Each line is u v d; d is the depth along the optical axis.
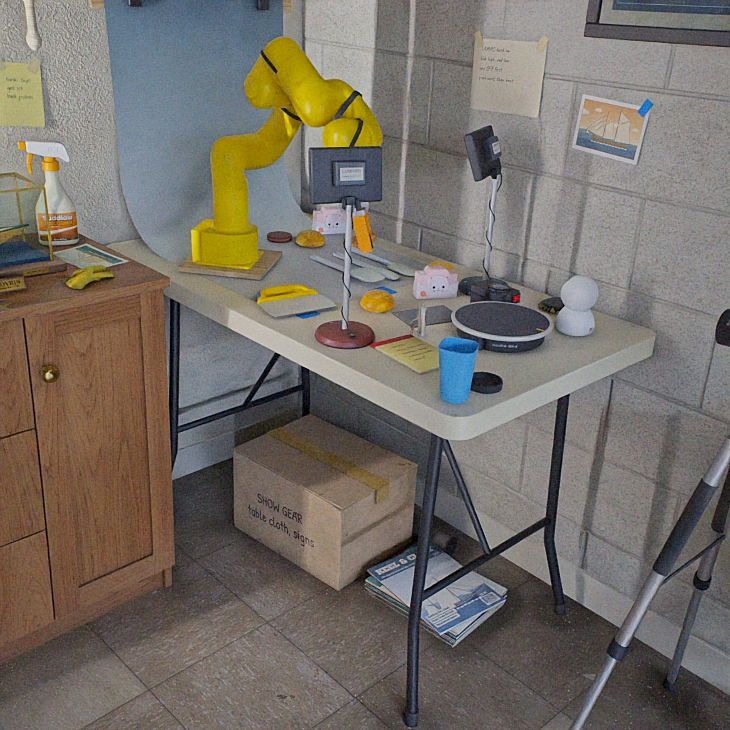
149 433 1.984
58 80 2.049
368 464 2.312
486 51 2.035
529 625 2.146
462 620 2.072
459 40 2.085
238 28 2.293
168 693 1.899
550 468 2.038
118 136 2.156
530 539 2.309
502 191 2.098
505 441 2.289
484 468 2.368
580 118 1.903
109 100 2.145
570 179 1.962
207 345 2.581
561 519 2.219
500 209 2.115
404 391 1.546
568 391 1.674
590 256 1.969
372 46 2.286
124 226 2.275
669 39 1.713
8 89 1.981
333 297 1.960
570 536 2.212
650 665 2.054
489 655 2.046
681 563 2.002
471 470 2.406
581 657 2.061
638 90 1.800
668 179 1.798
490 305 1.846
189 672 1.954
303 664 1.989
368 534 2.238
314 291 1.946
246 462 2.325
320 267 2.148
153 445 2.003
